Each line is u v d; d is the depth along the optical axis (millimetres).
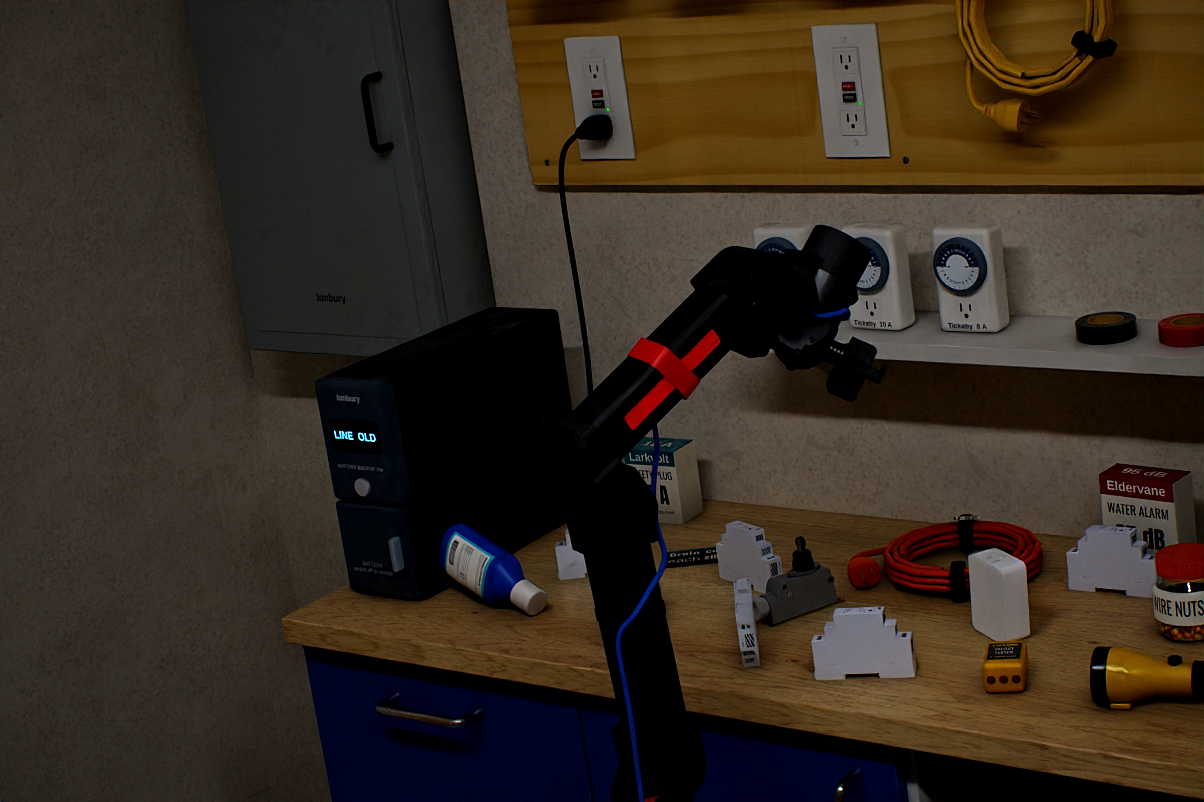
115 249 3195
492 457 2815
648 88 2799
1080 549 2468
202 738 3372
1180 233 2455
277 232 3118
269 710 3475
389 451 2679
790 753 2363
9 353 3064
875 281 2585
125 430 3226
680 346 2113
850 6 2595
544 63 2885
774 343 2267
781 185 2724
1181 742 2099
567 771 2569
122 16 3182
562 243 2978
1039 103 2489
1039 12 2458
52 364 3121
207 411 3344
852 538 2740
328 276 3083
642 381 2097
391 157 2949
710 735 2423
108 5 3162
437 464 2737
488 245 3057
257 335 3205
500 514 2832
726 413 2898
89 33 3139
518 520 2860
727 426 2903
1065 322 2541
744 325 2148
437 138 2969
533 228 3000
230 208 3162
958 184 2579
